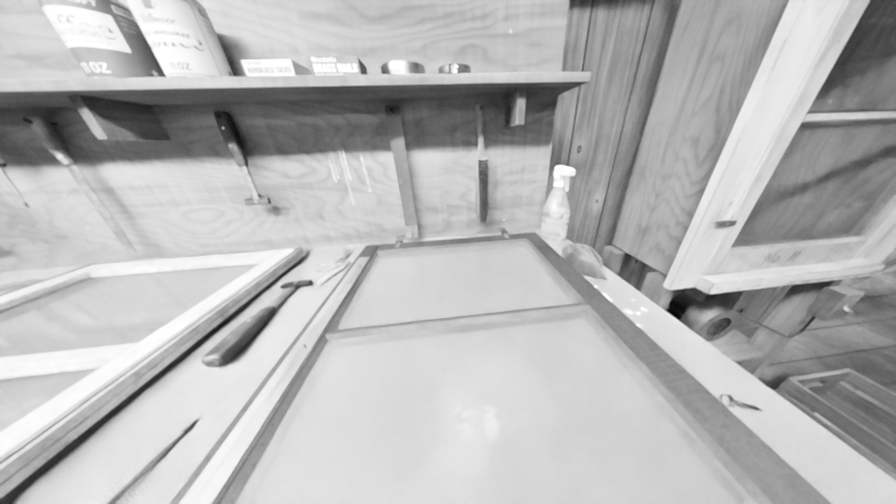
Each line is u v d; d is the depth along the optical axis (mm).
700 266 586
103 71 407
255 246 713
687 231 553
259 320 394
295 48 518
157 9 382
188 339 354
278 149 603
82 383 276
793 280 603
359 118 593
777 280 595
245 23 490
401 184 648
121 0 455
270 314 422
